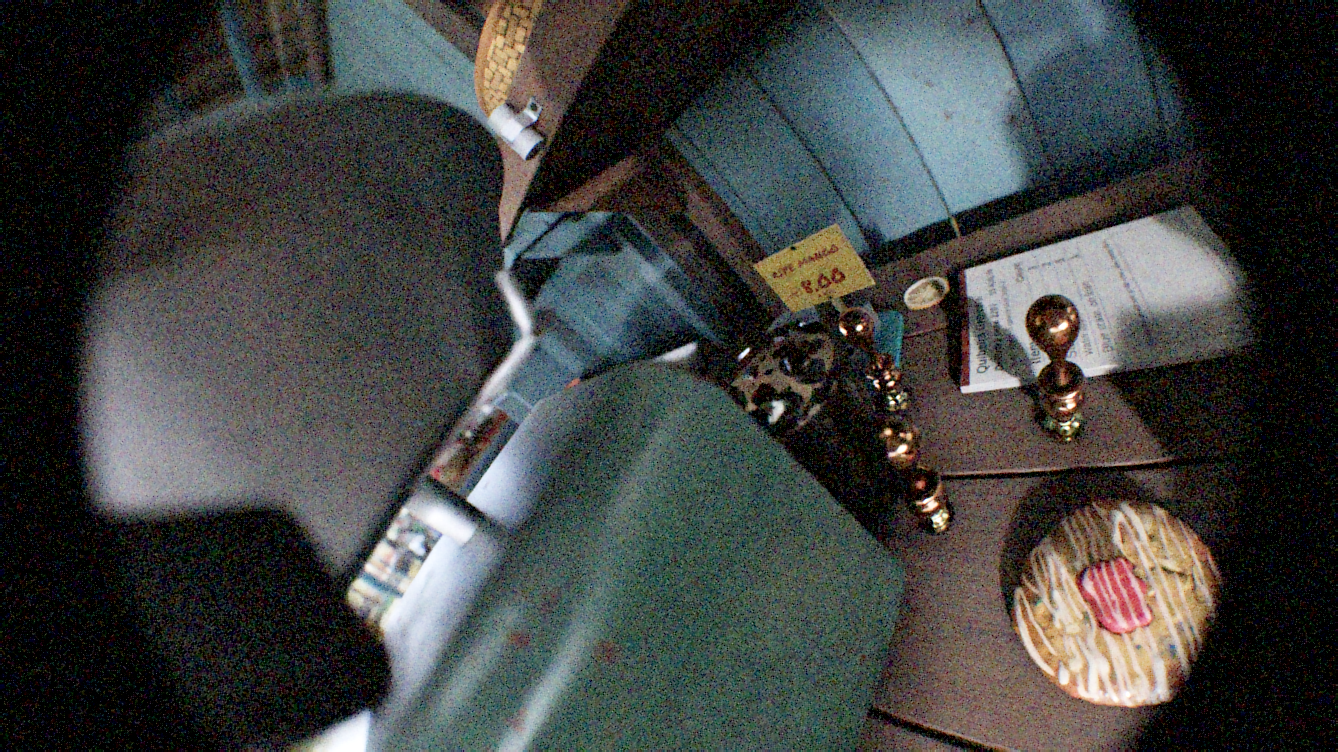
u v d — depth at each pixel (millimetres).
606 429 108
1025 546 138
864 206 482
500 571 87
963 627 137
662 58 237
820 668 116
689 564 95
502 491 139
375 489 65
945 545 174
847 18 300
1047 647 97
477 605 82
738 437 115
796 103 414
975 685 114
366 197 54
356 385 58
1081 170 272
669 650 86
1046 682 92
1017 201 349
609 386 125
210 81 668
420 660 81
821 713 112
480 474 2034
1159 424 108
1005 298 232
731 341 633
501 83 193
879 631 143
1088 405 147
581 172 355
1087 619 89
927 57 291
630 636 82
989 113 297
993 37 235
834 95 382
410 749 56
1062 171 288
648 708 79
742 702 94
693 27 217
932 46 279
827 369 178
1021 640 110
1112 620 78
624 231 536
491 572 89
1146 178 164
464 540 131
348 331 55
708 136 513
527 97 172
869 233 511
